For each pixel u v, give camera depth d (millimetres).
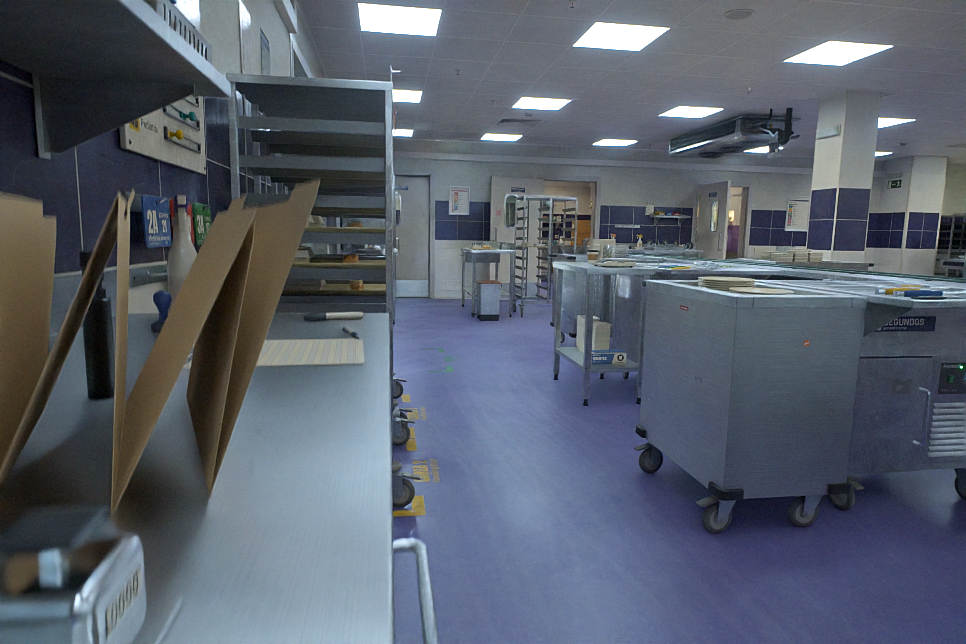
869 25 4371
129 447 470
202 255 620
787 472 2194
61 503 416
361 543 370
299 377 789
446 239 10256
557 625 1707
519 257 8381
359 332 1156
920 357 2390
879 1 3934
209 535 376
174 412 627
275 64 3337
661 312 2642
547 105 7215
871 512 2462
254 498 429
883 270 11401
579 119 8062
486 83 6251
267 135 2468
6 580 238
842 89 6213
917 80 5816
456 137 9745
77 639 229
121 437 547
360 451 526
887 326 2336
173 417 611
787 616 1768
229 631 286
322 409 648
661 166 10638
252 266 576
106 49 892
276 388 731
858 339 2165
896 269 11110
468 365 5095
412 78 6108
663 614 1766
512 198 10341
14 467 476
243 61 2575
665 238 10887
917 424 2422
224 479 461
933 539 2247
